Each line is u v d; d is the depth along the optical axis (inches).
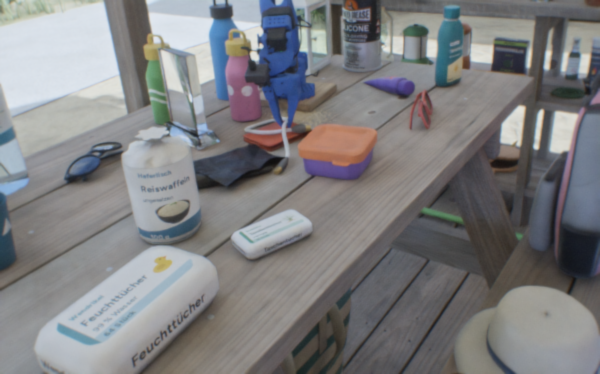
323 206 33.77
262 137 42.46
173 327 23.84
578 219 41.12
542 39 71.15
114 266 29.82
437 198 92.57
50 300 27.69
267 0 42.40
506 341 34.90
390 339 64.95
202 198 35.69
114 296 24.03
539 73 73.32
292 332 25.12
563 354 32.99
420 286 72.86
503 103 46.57
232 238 30.17
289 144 42.21
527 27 185.78
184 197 30.45
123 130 47.00
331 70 58.06
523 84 50.28
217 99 52.41
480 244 50.54
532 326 34.52
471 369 36.74
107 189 37.71
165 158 29.20
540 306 36.16
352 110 47.57
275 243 29.60
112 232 32.84
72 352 21.46
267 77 40.23
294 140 42.57
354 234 30.88
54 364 21.86
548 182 43.54
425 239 55.63
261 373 23.70
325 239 30.64
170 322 23.59
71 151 43.81
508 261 47.26
